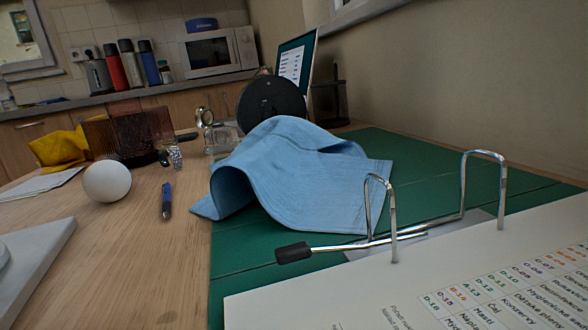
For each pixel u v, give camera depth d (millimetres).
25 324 200
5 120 1512
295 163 391
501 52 332
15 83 1940
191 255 253
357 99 717
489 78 354
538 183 273
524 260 170
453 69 406
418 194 290
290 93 531
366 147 470
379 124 639
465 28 372
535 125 312
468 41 372
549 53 283
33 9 1901
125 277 237
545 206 219
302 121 444
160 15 2023
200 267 234
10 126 1507
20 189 558
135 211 369
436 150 405
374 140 502
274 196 283
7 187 607
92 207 408
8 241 306
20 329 196
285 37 1256
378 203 280
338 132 612
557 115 289
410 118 526
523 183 277
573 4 254
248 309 168
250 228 278
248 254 237
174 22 2053
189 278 223
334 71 673
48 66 2005
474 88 379
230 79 1655
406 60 501
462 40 380
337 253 221
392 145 459
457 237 201
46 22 1953
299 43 823
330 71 847
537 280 155
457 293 155
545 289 148
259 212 307
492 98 356
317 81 976
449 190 288
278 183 307
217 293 199
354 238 236
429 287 162
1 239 314
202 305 193
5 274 242
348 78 740
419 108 496
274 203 277
